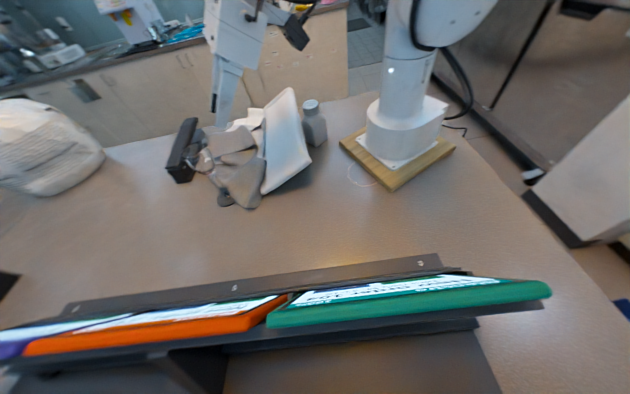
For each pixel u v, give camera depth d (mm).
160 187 497
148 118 2208
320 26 1705
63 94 1963
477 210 317
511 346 216
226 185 415
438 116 345
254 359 245
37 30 2276
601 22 856
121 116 2170
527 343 215
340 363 228
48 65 1964
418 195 353
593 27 882
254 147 500
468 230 300
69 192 555
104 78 1884
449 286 149
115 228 435
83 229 451
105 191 528
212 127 646
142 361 248
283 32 301
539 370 202
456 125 1780
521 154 1463
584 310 223
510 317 231
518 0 1173
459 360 213
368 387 212
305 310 141
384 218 337
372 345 233
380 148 386
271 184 391
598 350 203
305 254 322
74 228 458
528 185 1282
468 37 1579
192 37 1720
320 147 485
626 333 207
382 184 378
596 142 881
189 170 489
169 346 167
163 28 2026
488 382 200
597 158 885
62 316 303
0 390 276
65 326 227
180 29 2136
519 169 1388
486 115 1527
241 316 147
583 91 945
